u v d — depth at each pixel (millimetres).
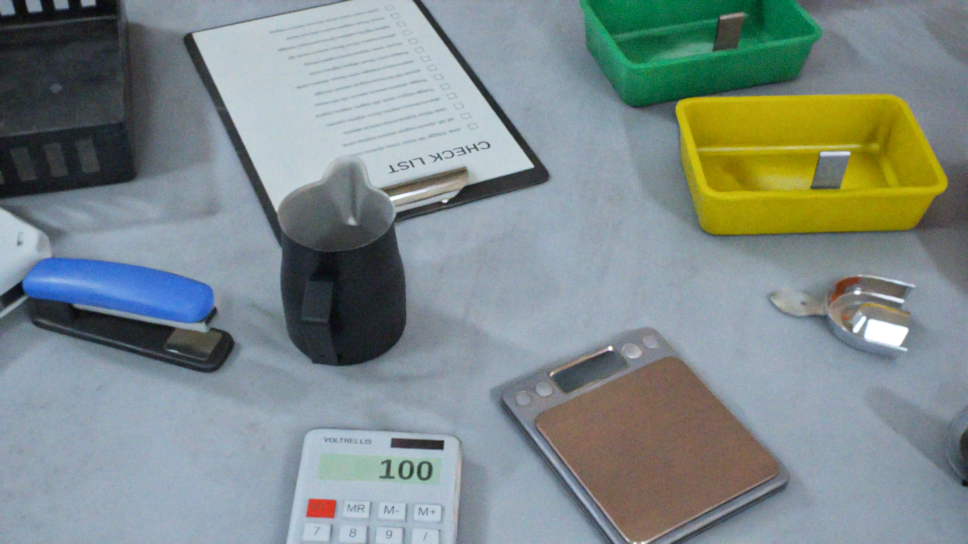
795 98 979
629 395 796
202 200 954
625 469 753
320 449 757
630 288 891
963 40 1138
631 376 808
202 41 1106
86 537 729
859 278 884
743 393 820
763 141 1002
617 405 790
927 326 869
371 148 998
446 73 1077
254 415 799
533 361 838
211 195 958
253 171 976
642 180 981
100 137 927
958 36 1143
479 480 765
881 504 757
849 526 745
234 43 1105
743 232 927
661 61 1013
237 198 956
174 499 750
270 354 838
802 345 853
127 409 801
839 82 1085
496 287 890
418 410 805
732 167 989
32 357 832
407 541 713
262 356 837
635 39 1122
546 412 785
